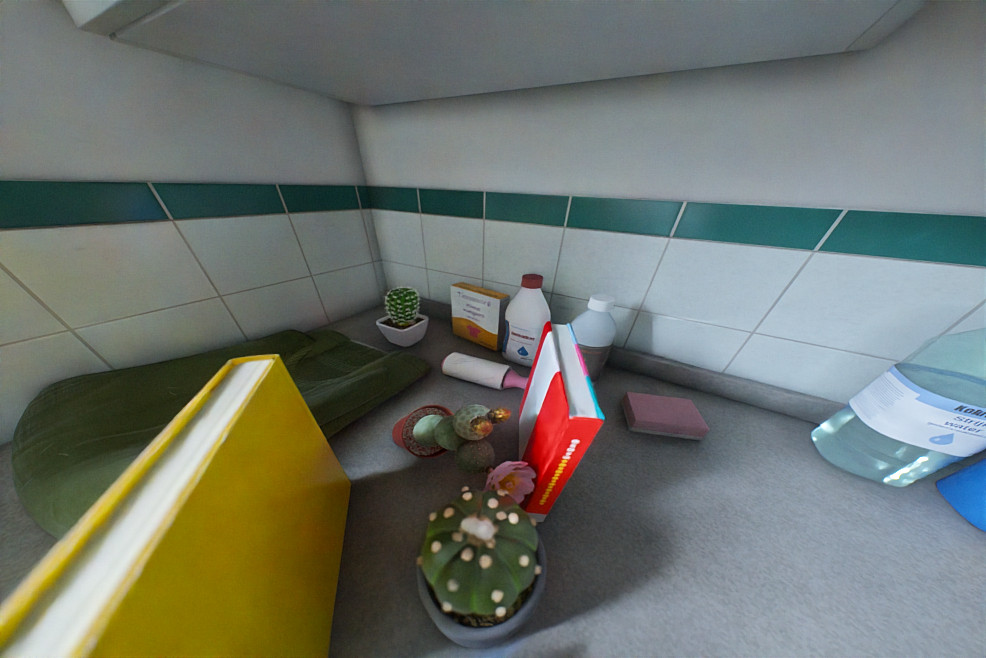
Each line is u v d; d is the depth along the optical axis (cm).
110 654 7.9
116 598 8.3
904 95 26.3
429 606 18.1
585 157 40.7
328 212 57.1
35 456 27.3
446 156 50.5
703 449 37.5
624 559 26.1
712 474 34.2
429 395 45.2
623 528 28.5
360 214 63.0
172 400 35.7
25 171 30.3
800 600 23.9
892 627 22.5
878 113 27.5
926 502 31.9
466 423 26.1
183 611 10.2
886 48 25.5
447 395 45.4
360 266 67.7
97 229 35.0
